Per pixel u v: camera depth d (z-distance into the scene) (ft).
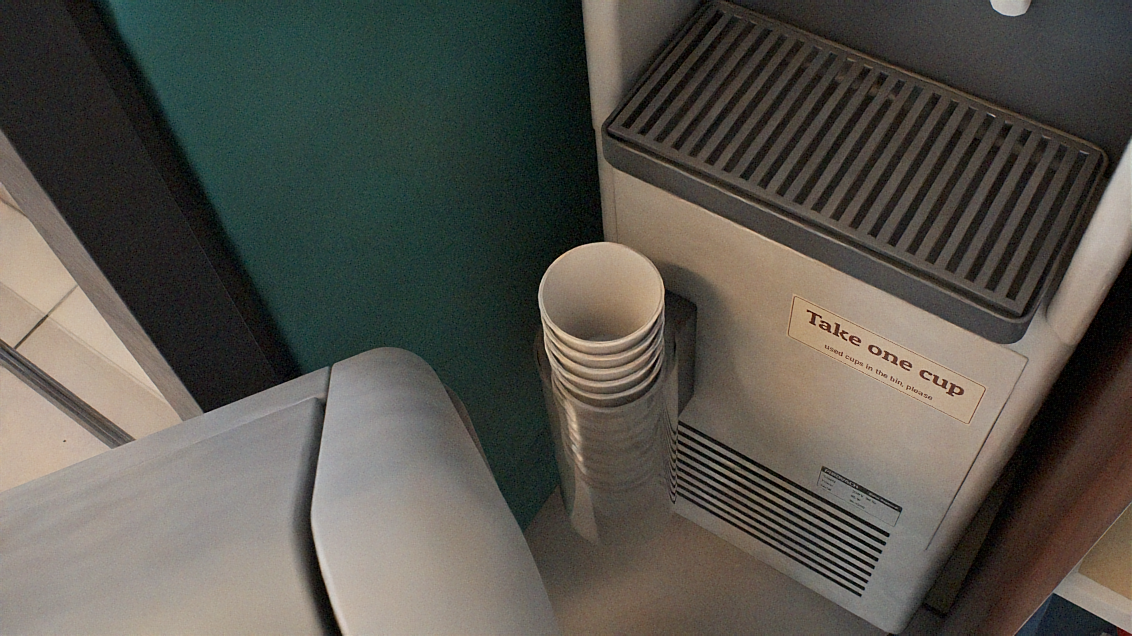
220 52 1.507
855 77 2.078
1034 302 1.775
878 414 2.378
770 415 2.677
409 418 1.013
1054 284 1.890
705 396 2.807
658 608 3.507
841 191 1.928
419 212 2.152
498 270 2.563
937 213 1.983
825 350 2.313
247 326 1.909
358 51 1.766
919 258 1.834
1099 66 1.829
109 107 1.384
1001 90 1.998
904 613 3.115
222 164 1.614
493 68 2.143
